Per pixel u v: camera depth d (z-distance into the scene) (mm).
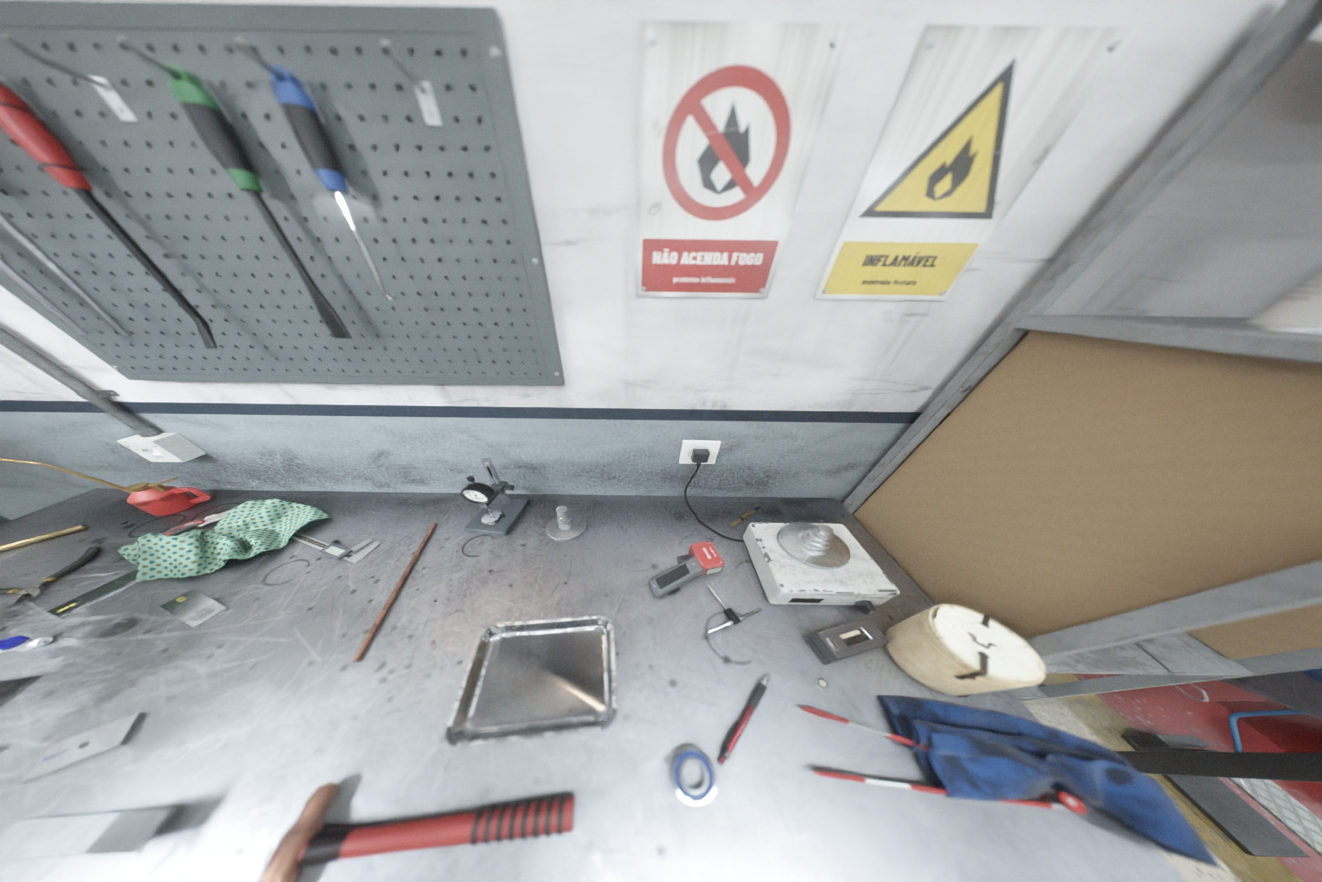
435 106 306
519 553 622
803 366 529
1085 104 312
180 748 359
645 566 597
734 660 450
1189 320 387
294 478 766
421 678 425
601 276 430
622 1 271
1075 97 307
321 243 392
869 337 491
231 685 415
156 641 463
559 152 341
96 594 525
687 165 346
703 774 341
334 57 285
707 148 336
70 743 356
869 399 578
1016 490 451
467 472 743
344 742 365
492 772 344
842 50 288
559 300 454
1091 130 325
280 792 329
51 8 268
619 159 344
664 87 305
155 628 481
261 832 305
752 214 377
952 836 308
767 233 391
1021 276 426
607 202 372
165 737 367
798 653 459
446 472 743
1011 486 457
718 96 309
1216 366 297
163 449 637
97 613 501
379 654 451
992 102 310
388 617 501
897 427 627
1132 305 452
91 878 281
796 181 355
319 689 412
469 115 311
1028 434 439
